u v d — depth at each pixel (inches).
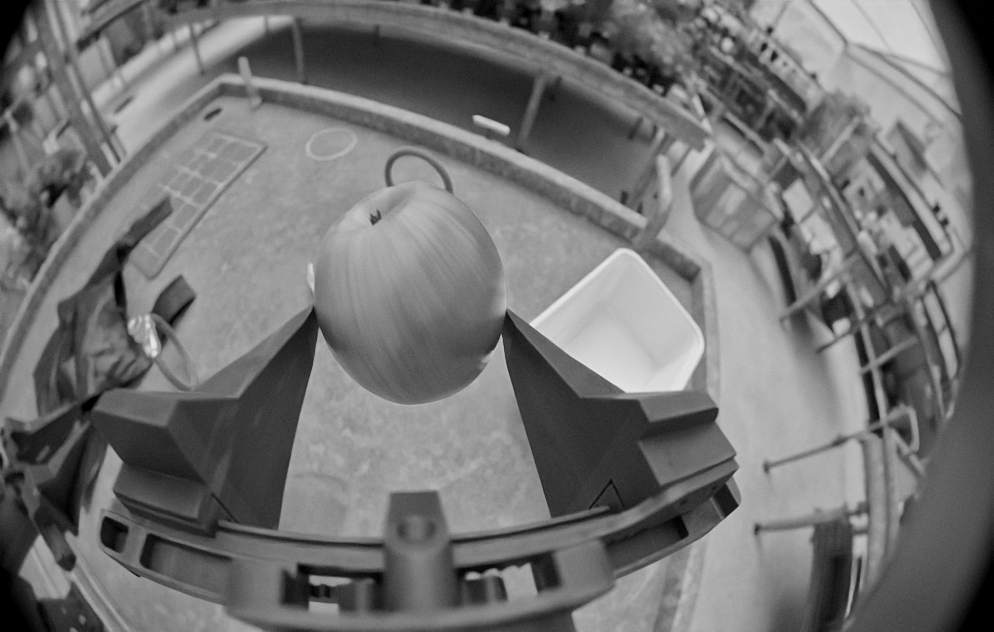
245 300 12.34
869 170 92.67
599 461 2.95
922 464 31.15
